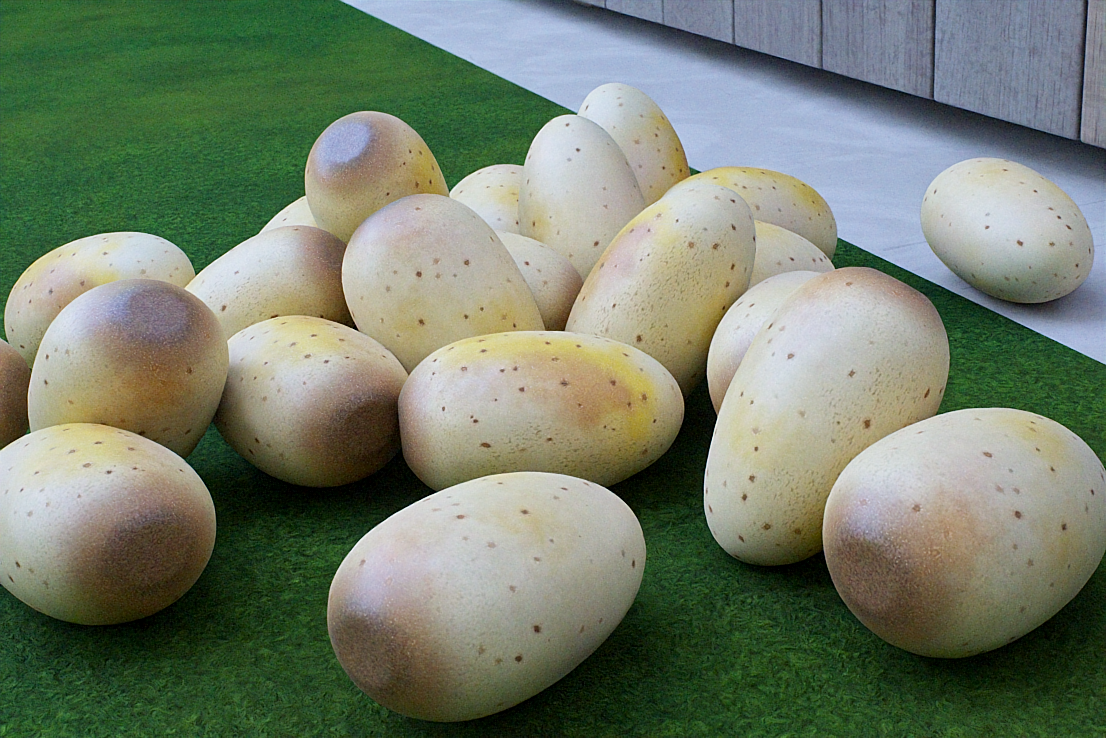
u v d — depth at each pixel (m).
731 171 0.671
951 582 0.373
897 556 0.377
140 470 0.432
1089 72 0.794
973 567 0.373
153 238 0.631
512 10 1.716
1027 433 0.404
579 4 1.723
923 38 0.937
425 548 0.368
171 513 0.430
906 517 0.378
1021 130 0.977
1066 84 0.814
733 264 0.532
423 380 0.493
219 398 0.516
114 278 0.613
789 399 0.429
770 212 0.660
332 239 0.597
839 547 0.390
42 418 0.497
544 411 0.481
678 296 0.526
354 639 0.369
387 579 0.365
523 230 0.659
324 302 0.583
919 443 0.394
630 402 0.491
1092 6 0.782
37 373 0.492
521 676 0.368
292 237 0.587
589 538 0.390
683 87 1.202
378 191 0.619
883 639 0.396
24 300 0.634
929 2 0.924
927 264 0.728
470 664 0.360
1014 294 0.641
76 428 0.458
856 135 0.998
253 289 0.577
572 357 0.492
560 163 0.646
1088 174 0.863
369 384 0.508
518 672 0.367
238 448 0.526
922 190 0.856
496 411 0.479
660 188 0.696
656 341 0.531
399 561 0.367
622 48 1.406
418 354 0.541
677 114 1.104
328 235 0.598
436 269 0.538
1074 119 0.813
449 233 0.543
